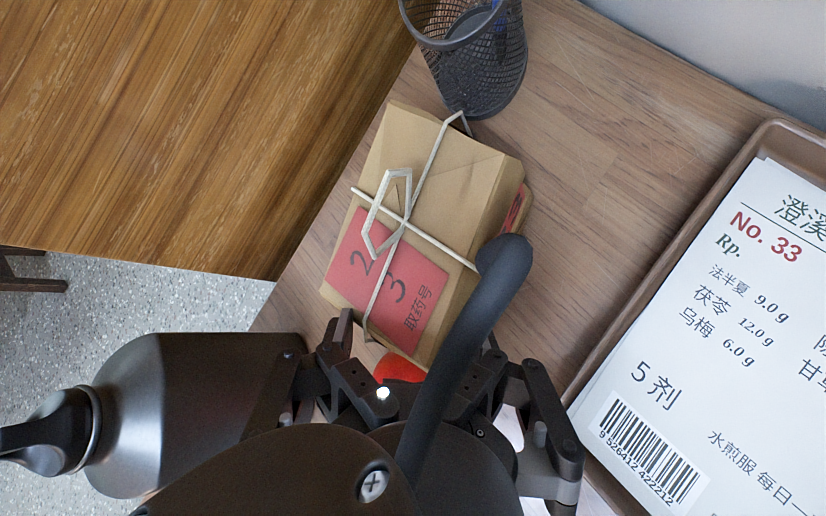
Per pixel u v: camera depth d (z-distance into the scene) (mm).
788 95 254
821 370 235
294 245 448
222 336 289
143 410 227
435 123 235
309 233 383
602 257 286
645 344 265
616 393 267
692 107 278
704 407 250
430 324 220
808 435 234
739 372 247
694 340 256
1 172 228
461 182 223
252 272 418
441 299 219
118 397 227
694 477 248
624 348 268
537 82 319
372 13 361
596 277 286
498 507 104
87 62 228
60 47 218
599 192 292
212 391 259
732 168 244
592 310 284
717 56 267
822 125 255
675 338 259
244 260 400
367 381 168
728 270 254
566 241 296
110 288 1820
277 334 343
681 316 260
